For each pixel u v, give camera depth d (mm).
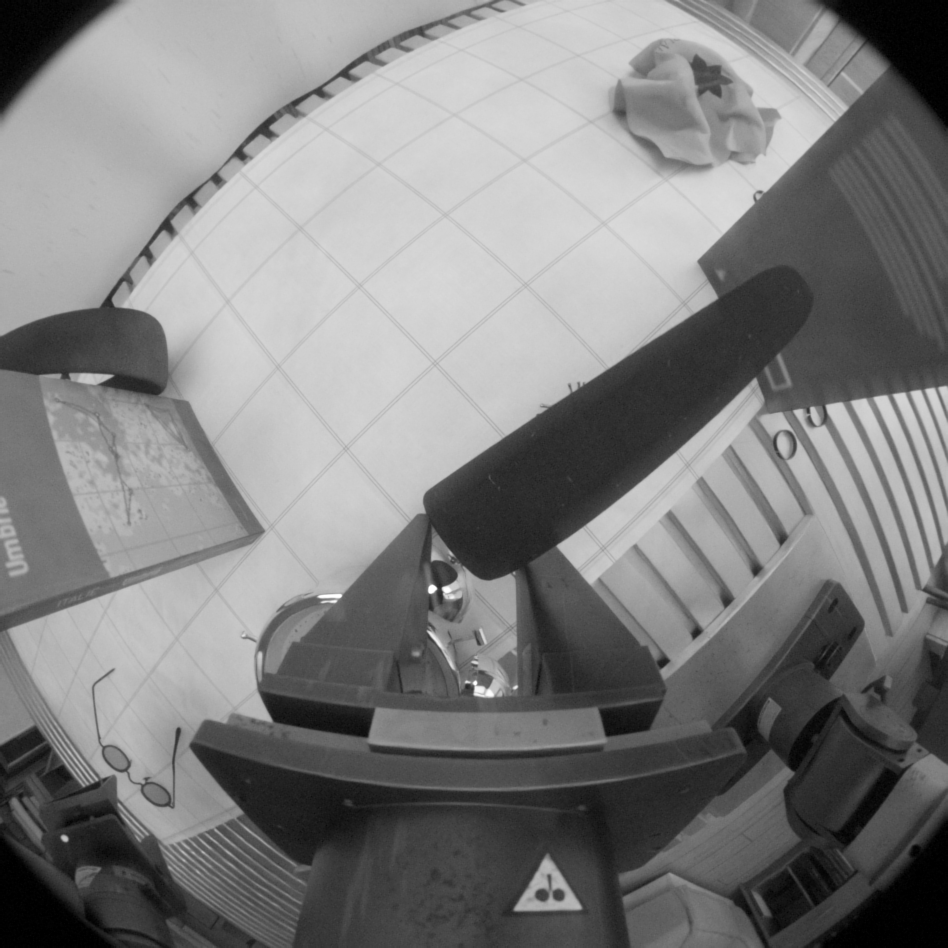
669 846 245
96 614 274
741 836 939
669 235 230
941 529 215
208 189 252
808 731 160
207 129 207
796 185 114
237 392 253
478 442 244
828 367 156
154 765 279
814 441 228
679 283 231
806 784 123
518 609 134
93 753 291
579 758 53
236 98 203
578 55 225
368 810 52
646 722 66
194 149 212
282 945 294
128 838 125
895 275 87
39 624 287
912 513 219
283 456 252
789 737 167
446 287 242
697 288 230
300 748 54
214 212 251
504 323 240
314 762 52
